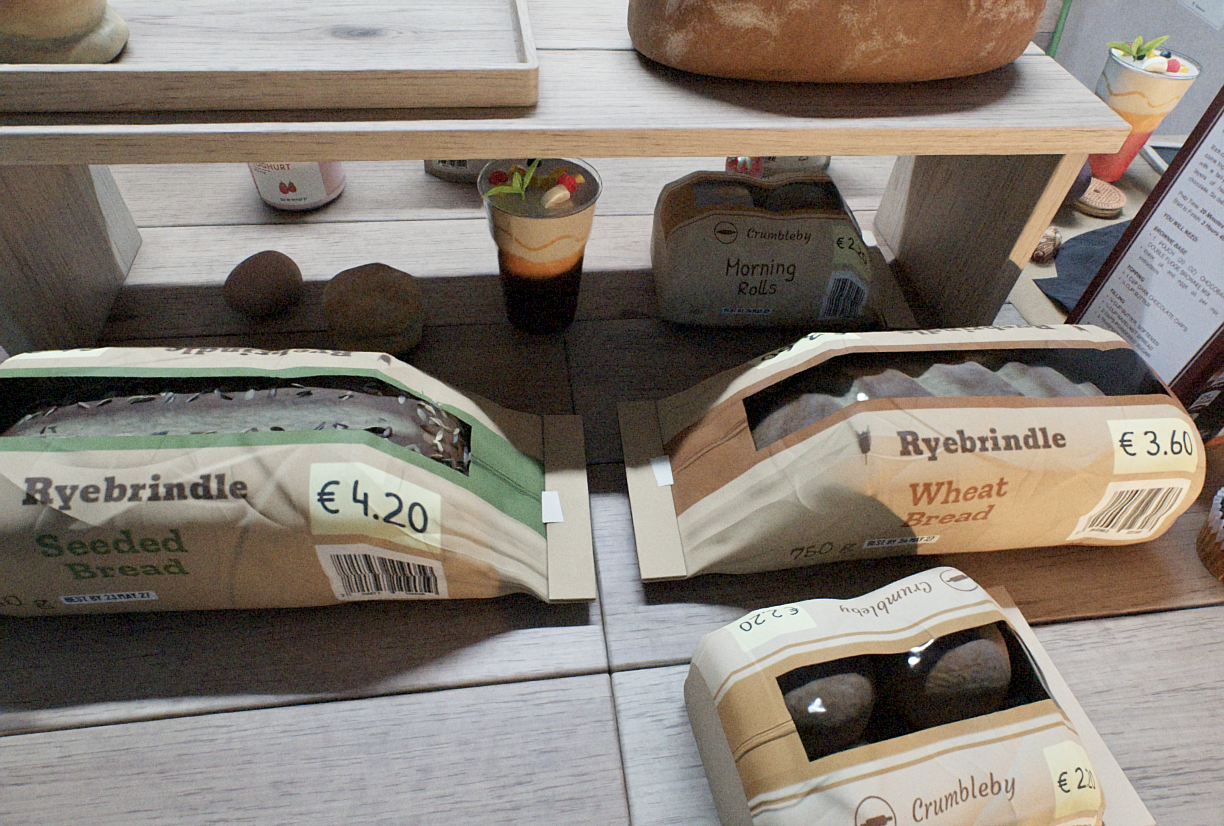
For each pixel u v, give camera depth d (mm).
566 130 396
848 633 331
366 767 360
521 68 390
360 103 390
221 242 619
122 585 370
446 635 407
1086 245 696
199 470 349
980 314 555
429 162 700
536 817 351
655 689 395
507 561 400
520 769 364
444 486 384
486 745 370
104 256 550
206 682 382
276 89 378
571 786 361
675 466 468
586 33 478
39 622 396
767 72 433
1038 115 443
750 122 413
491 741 372
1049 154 473
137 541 349
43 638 391
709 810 358
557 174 509
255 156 383
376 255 621
